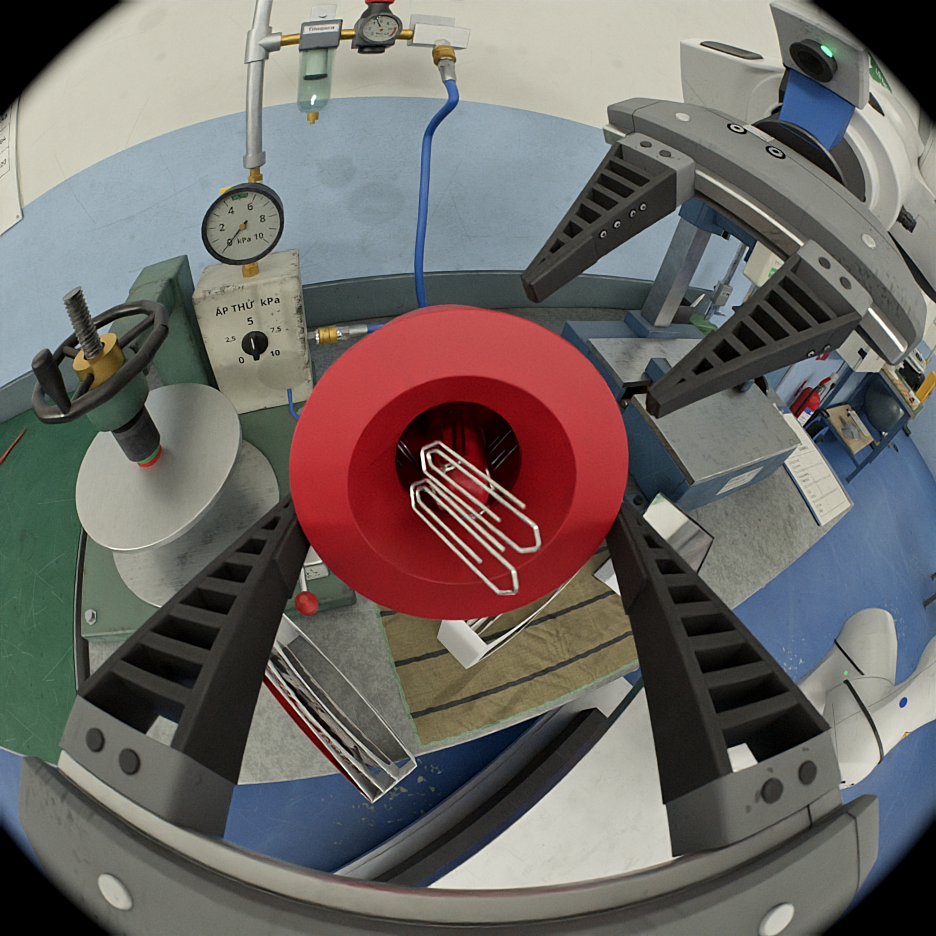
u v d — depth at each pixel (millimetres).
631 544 84
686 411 549
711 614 66
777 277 78
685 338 720
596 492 89
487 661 412
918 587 1586
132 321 280
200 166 393
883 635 260
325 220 572
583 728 887
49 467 438
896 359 67
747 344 87
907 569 1681
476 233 690
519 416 90
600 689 1048
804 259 74
